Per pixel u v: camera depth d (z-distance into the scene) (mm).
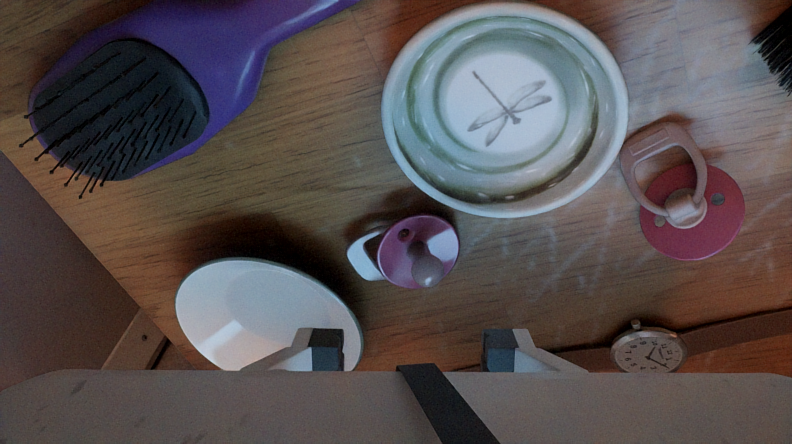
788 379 159
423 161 283
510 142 280
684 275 321
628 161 276
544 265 332
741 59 249
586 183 269
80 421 141
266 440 135
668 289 328
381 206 325
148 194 347
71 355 580
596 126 262
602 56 234
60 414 144
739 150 273
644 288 330
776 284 315
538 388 155
